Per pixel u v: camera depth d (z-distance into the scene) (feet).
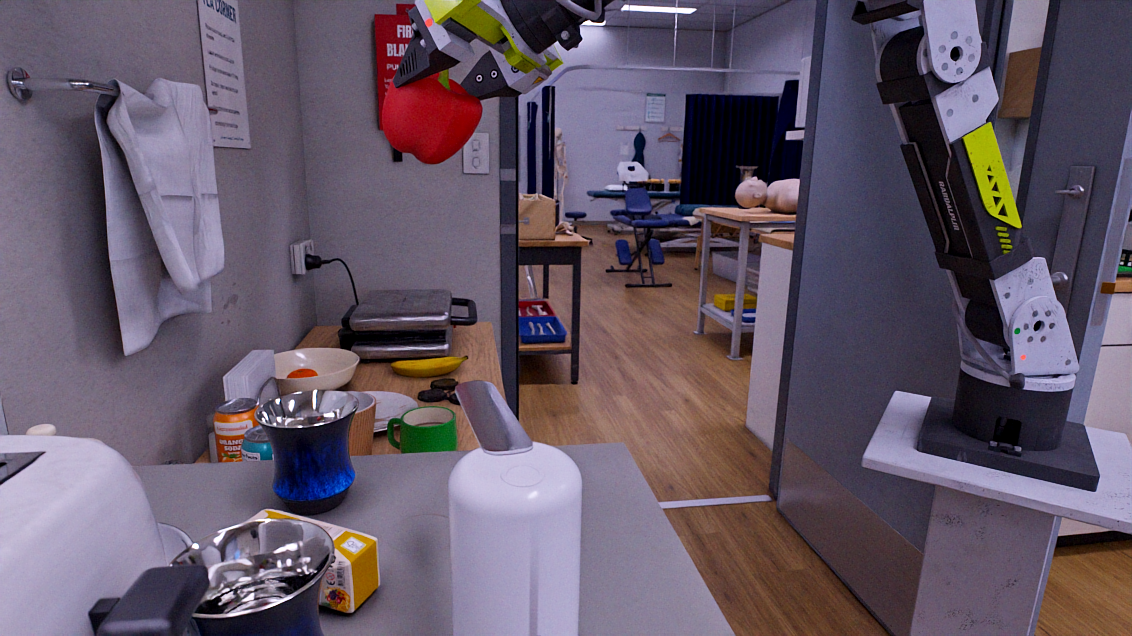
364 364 4.747
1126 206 3.432
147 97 2.339
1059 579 6.102
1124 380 5.954
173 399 3.079
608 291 19.745
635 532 1.707
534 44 1.612
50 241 2.171
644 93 38.421
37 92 2.113
